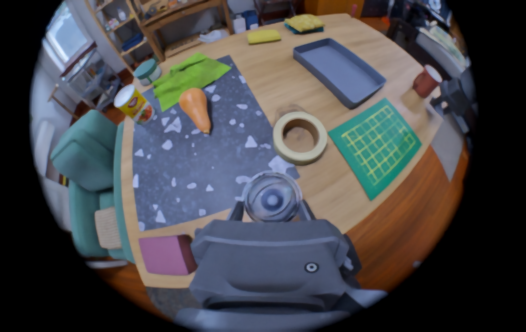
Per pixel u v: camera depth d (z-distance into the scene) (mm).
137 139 353
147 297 405
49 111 924
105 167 459
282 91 385
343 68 408
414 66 400
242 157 300
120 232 312
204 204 253
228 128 341
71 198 358
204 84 425
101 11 989
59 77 1075
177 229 227
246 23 1766
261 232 88
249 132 330
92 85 1184
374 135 283
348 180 246
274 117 345
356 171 250
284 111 350
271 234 85
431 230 420
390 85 359
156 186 278
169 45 1812
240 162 295
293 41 517
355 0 1669
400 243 501
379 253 523
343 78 385
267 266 59
